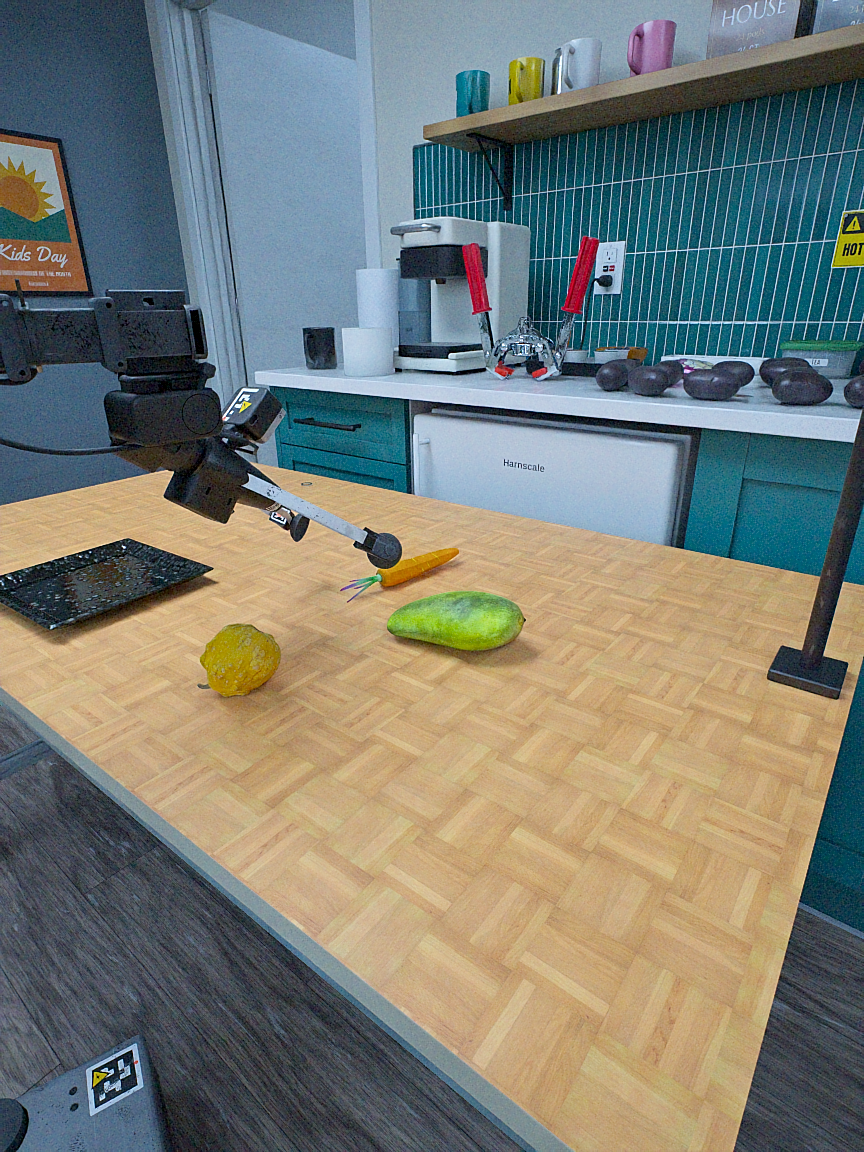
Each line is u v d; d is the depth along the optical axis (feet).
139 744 1.724
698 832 1.411
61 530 3.429
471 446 4.026
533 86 4.535
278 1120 2.892
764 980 1.101
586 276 3.773
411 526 3.413
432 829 1.430
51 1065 3.116
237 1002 3.388
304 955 1.233
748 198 4.294
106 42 7.161
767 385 3.739
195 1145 2.810
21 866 4.240
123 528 3.447
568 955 1.148
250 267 8.510
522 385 3.904
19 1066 3.114
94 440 8.092
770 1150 2.766
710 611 2.424
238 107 7.862
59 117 6.987
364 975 1.119
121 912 3.905
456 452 4.117
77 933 3.777
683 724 1.774
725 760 1.632
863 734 3.149
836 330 4.219
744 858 1.344
